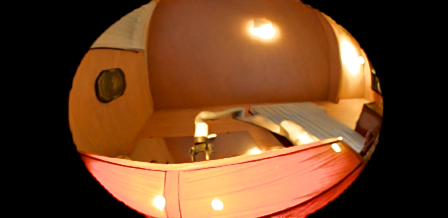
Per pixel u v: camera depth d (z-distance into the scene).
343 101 2.533
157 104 2.008
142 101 1.607
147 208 0.146
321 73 2.255
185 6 1.278
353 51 2.088
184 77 1.901
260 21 1.530
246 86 2.134
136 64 1.353
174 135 1.336
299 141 0.572
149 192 0.213
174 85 1.927
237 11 1.481
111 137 0.801
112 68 0.831
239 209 0.180
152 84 1.849
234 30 1.670
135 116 1.357
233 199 0.213
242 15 1.536
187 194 0.232
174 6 1.225
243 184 0.258
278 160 0.331
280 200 0.189
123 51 0.948
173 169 0.315
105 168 0.234
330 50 1.983
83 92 0.463
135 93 1.394
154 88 1.884
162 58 1.698
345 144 0.383
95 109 0.632
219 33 1.664
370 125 0.801
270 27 1.611
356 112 1.780
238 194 0.227
